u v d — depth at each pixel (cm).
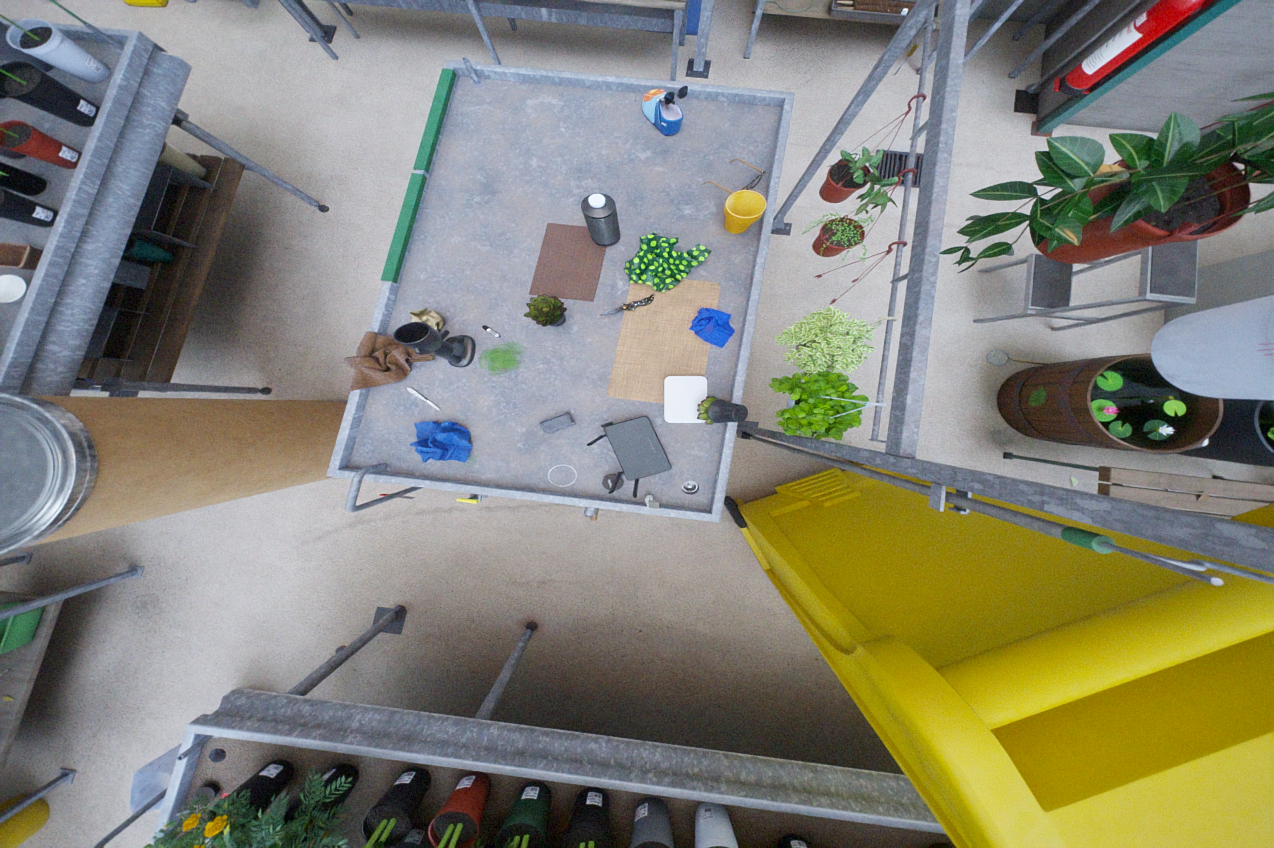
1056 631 43.4
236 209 181.0
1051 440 155.4
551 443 96.2
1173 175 26.7
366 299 175.4
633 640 157.5
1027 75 185.5
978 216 37.8
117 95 105.6
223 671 157.5
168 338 140.2
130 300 142.0
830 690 154.7
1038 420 150.0
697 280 100.7
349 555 162.4
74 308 105.7
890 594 70.1
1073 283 173.3
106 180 107.4
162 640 159.1
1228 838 34.0
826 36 188.9
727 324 98.7
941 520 90.1
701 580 160.0
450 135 106.2
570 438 96.3
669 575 160.3
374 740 96.7
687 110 106.5
